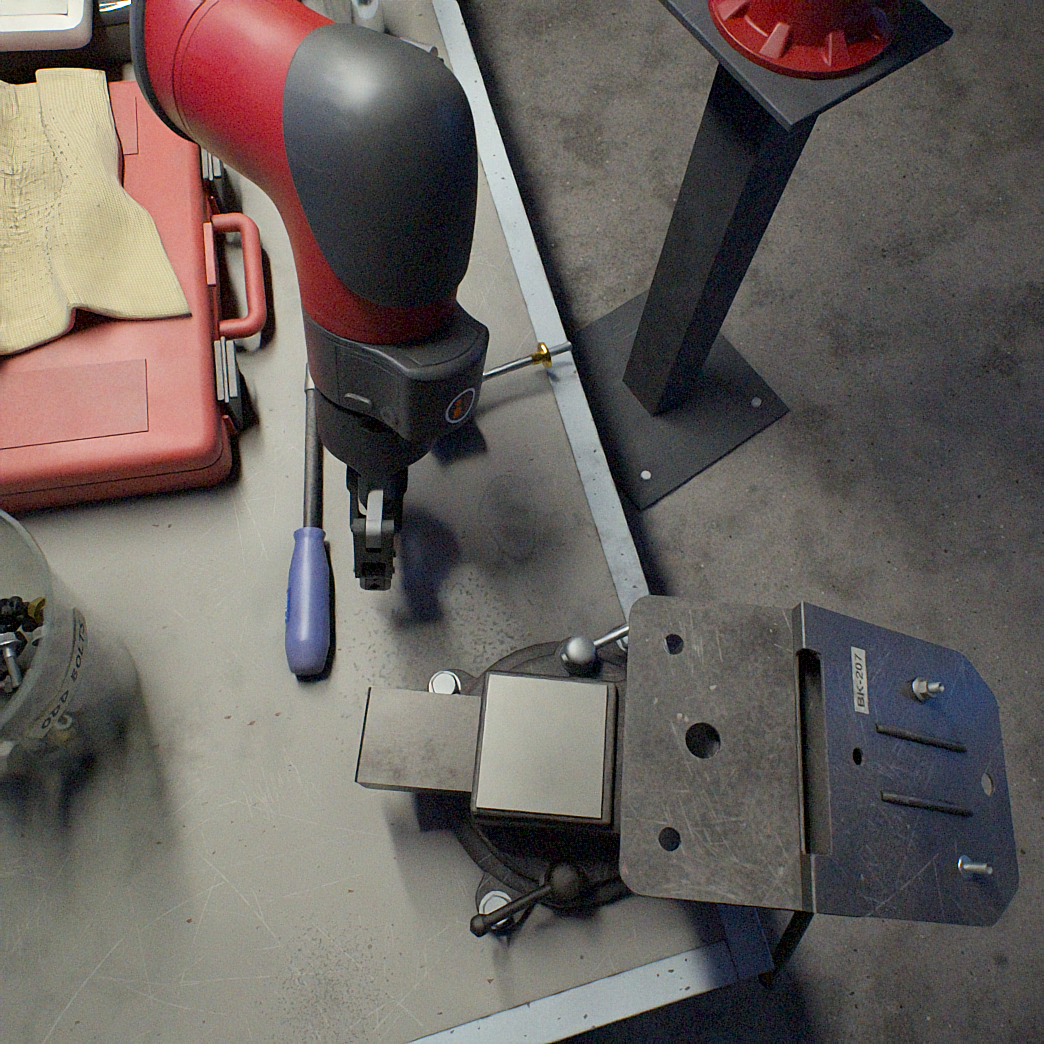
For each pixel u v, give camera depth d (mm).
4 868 569
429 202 395
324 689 623
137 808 586
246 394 703
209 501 668
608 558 673
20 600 557
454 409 475
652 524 1649
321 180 384
